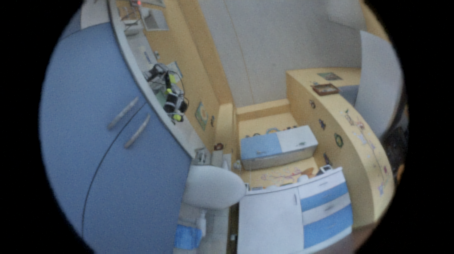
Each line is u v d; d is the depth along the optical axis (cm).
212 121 187.4
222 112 232.0
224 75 221.8
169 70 62.7
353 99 134.9
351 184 52.0
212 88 225.1
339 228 29.7
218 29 173.5
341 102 100.0
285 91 249.4
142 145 30.2
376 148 36.8
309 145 137.1
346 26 88.3
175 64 106.8
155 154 34.7
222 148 162.0
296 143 148.7
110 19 12.4
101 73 16.7
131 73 27.8
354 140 60.9
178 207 36.2
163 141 40.2
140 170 26.7
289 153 146.7
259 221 76.0
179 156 47.6
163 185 33.7
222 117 219.0
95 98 15.6
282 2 115.6
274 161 163.3
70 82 6.8
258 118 275.2
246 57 208.7
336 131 89.0
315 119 138.8
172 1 94.7
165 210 29.5
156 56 76.5
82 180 8.0
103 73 17.4
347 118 80.6
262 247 53.4
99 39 12.2
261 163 167.6
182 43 125.6
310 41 159.5
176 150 46.6
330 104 106.0
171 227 27.7
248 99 273.4
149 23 61.9
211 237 73.0
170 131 44.4
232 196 58.0
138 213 19.3
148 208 23.6
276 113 262.7
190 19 138.9
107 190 13.9
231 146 160.9
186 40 138.0
